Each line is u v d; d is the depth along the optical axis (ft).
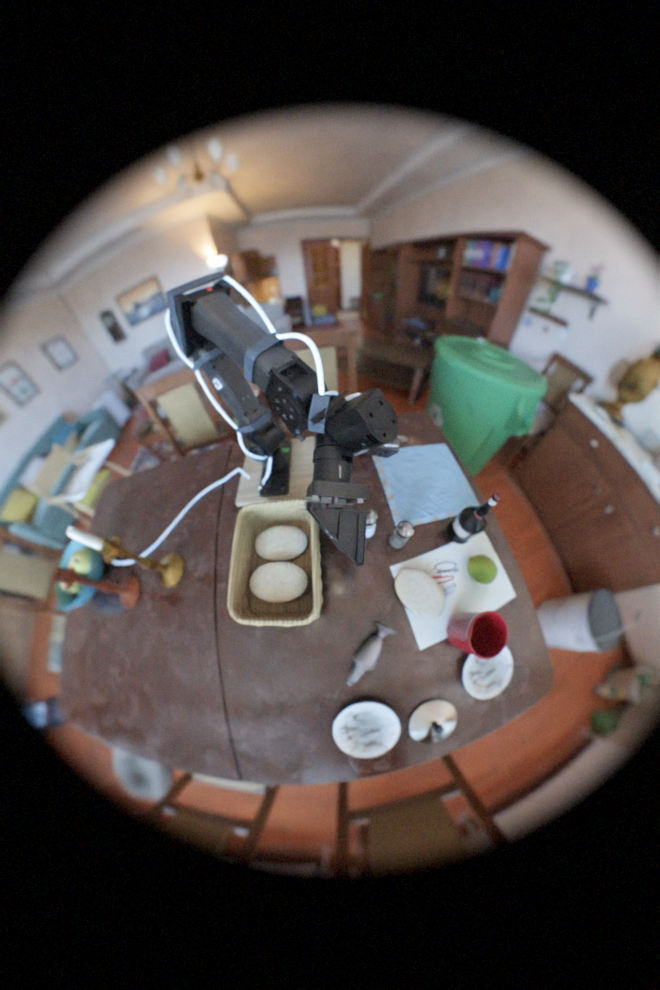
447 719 0.662
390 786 1.315
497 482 4.539
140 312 5.685
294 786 1.323
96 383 6.359
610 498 1.959
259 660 0.942
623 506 1.717
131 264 3.594
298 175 2.736
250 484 1.605
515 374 2.354
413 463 1.717
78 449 4.371
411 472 1.667
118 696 0.599
